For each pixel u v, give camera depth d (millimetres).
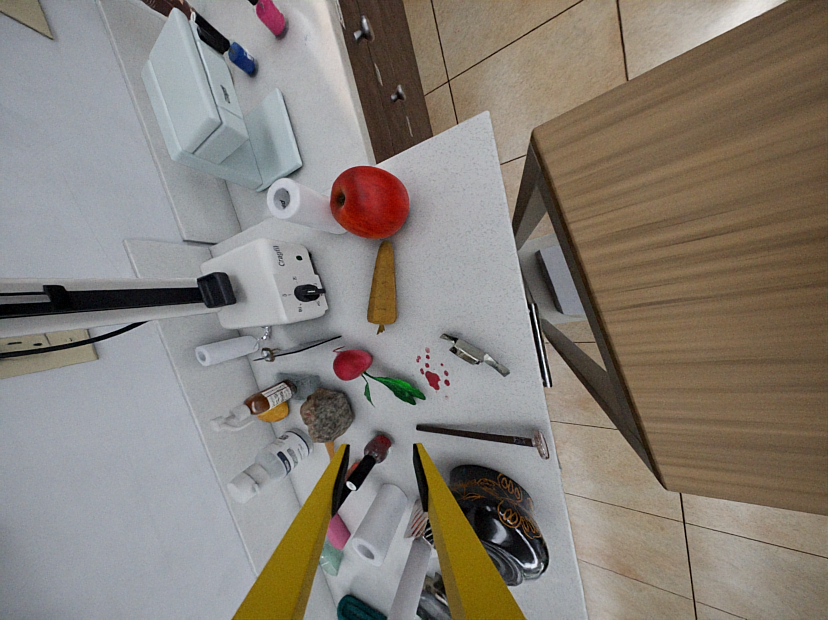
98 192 300
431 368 239
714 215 145
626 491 945
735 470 167
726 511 813
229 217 429
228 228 424
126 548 268
